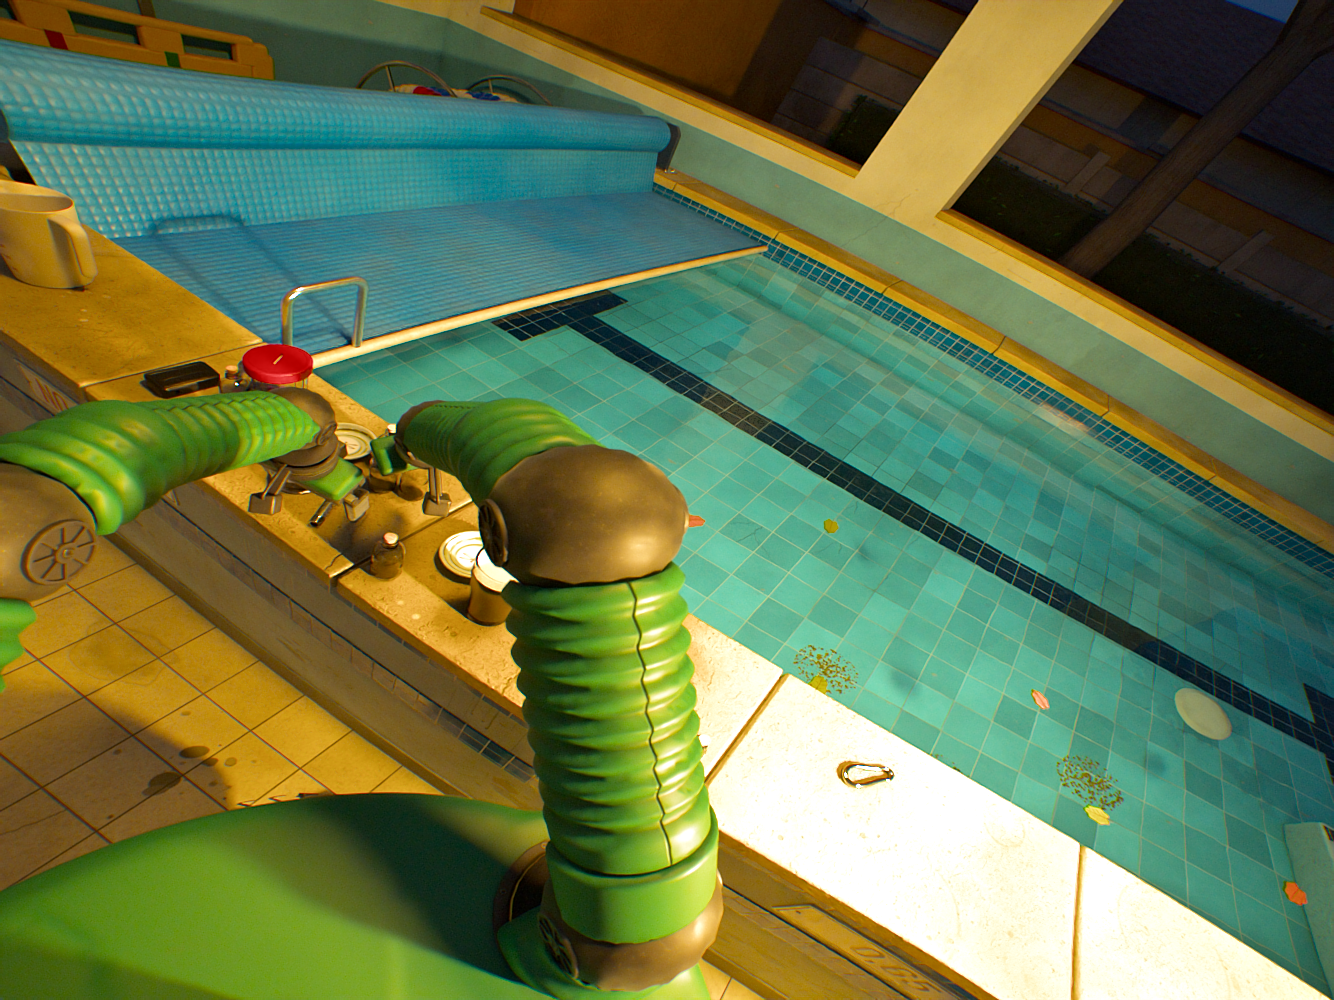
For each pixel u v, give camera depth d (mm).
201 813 1152
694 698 326
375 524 880
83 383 870
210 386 948
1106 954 756
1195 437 2646
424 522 915
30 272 953
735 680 897
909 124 2450
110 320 979
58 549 270
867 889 720
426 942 396
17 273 959
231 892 380
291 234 1537
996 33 2144
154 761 1187
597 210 2410
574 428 352
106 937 349
